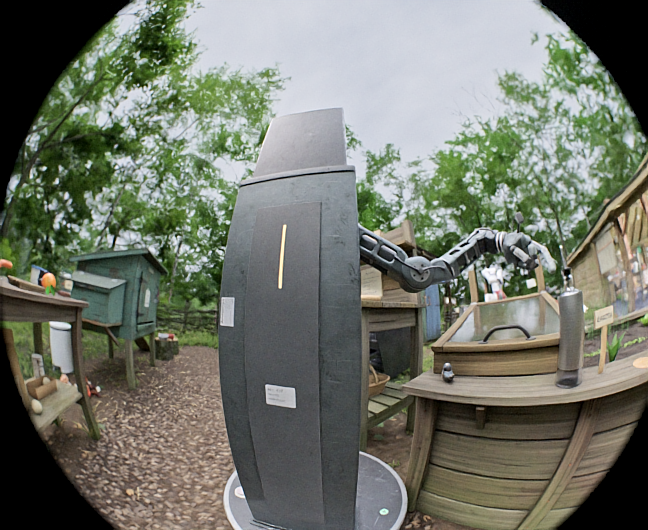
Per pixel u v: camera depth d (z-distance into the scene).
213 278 13.375
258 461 0.200
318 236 0.281
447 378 0.385
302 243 0.281
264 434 0.215
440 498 0.245
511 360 0.313
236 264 0.288
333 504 0.166
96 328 0.667
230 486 0.249
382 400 0.839
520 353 0.298
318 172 0.313
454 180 14.715
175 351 2.179
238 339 0.258
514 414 0.229
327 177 0.309
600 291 1.451
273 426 0.218
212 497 0.263
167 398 0.923
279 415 0.222
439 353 0.487
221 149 16.720
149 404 0.722
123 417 0.424
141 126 4.324
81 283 0.489
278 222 0.295
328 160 0.338
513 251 0.340
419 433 0.395
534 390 0.190
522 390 0.214
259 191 0.320
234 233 0.303
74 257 0.534
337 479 0.185
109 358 1.030
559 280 9.589
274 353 0.246
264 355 0.247
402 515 0.178
